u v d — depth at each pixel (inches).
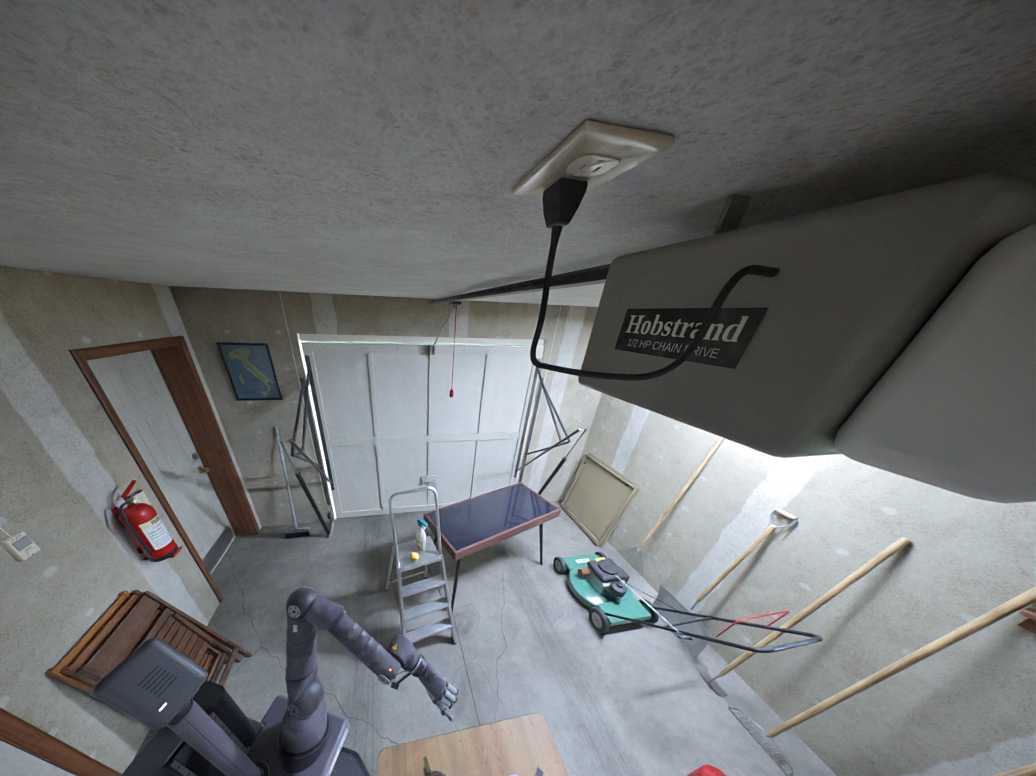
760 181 9.45
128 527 61.95
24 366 48.91
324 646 86.44
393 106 6.67
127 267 41.52
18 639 45.92
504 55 5.25
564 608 100.63
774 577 74.08
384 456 127.06
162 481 87.32
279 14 4.67
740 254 9.92
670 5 4.31
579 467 142.77
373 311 96.42
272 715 40.78
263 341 95.02
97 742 56.61
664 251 12.58
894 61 5.06
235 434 108.83
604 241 17.47
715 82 5.65
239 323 91.30
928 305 7.08
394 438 122.55
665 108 6.39
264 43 5.20
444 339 107.47
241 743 36.23
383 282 48.38
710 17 4.45
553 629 93.71
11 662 44.93
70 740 52.11
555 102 6.34
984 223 6.22
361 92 6.28
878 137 7.06
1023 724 45.26
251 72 5.86
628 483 115.91
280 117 7.22
